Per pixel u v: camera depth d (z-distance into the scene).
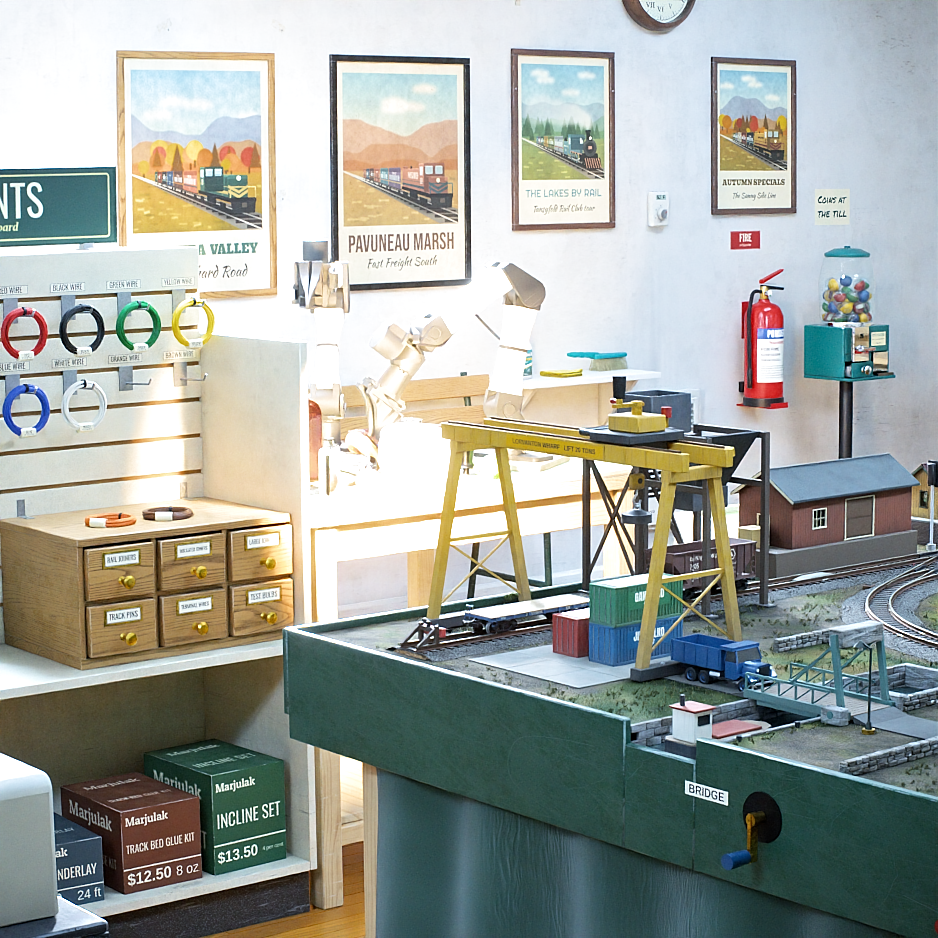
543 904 2.953
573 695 2.903
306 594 4.534
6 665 4.323
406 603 7.617
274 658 4.633
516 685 2.962
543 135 7.800
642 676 2.966
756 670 2.891
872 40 8.819
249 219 7.084
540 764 2.853
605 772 2.758
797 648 3.146
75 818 4.501
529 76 7.735
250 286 7.112
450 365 7.651
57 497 4.566
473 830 3.002
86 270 4.557
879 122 8.887
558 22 7.801
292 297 7.223
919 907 2.382
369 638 3.263
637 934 2.805
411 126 7.443
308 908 4.649
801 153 8.622
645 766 2.702
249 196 7.076
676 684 2.958
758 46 8.424
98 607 4.271
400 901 3.143
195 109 6.920
